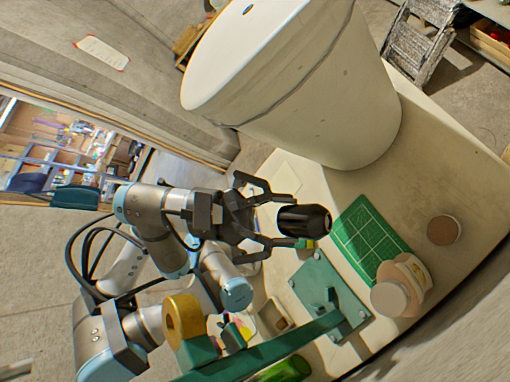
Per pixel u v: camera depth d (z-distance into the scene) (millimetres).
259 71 157
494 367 98
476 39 1494
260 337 305
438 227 370
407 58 1506
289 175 482
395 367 213
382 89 388
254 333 305
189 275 380
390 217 446
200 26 921
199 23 973
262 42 142
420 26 1855
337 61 244
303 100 228
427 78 1493
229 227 178
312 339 231
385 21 1913
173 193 126
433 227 370
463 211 448
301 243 391
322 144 320
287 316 338
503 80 1606
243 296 242
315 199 460
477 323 188
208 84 136
